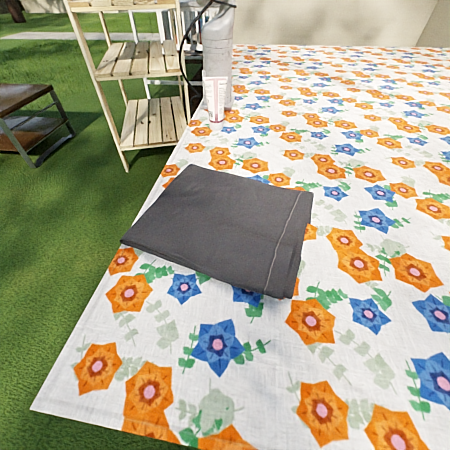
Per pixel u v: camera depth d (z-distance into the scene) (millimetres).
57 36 6067
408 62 1140
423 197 464
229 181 484
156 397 250
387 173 520
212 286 338
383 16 1737
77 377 264
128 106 2178
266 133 658
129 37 5823
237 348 282
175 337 291
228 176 489
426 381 257
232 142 625
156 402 247
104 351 282
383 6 1700
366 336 289
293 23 1844
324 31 1851
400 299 321
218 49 658
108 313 313
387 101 805
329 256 371
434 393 249
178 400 248
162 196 459
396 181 500
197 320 305
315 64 1139
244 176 520
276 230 404
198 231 399
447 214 431
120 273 355
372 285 336
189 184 481
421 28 1753
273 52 1322
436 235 397
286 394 251
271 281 327
